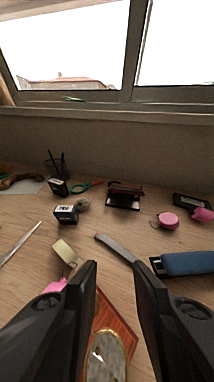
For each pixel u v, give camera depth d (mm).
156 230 260
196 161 349
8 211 289
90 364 80
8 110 376
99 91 402
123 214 299
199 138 303
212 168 351
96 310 136
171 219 246
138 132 336
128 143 369
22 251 207
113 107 388
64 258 162
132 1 242
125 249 207
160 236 246
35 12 961
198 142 311
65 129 396
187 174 389
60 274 179
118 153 406
